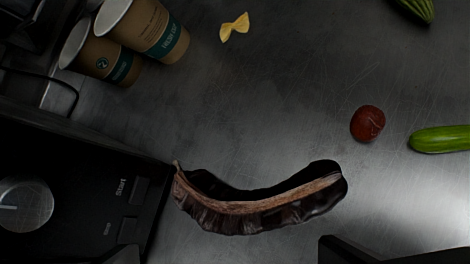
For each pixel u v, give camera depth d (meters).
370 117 0.183
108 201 0.239
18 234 0.178
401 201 0.176
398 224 0.172
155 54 0.350
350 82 0.224
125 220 0.252
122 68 0.392
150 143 0.353
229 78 0.305
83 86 0.551
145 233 0.280
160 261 0.285
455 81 0.175
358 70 0.222
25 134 0.174
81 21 0.370
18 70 0.441
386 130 0.196
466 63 0.173
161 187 0.287
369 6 0.232
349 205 0.196
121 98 0.433
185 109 0.332
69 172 0.205
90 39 0.337
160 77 0.384
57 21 0.499
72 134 0.233
